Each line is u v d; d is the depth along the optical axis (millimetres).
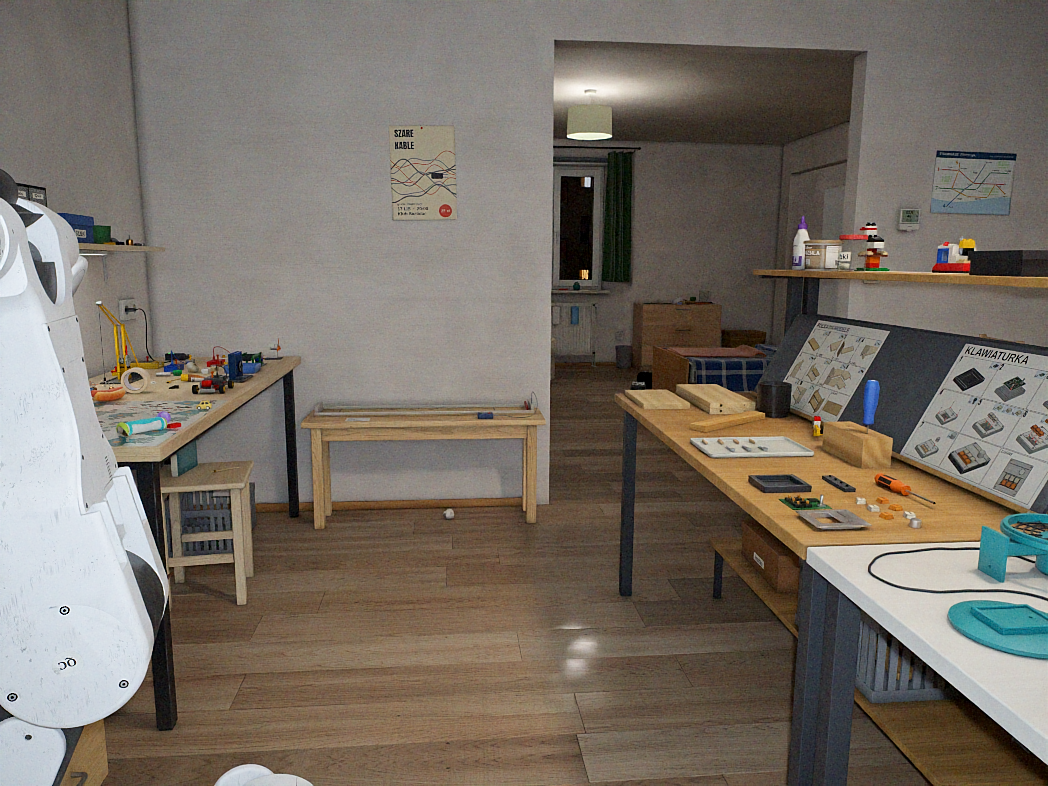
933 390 1848
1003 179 3853
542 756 1912
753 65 5365
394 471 3793
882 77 3710
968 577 1162
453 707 2119
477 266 3668
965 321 3960
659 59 5224
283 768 1860
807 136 8306
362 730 2013
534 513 3602
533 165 3616
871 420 1801
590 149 8702
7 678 813
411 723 2045
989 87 3770
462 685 2229
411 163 3559
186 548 3253
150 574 966
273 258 3569
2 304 769
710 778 1834
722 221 8987
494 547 3306
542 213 3657
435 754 1916
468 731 2011
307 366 3666
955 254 2000
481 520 3650
